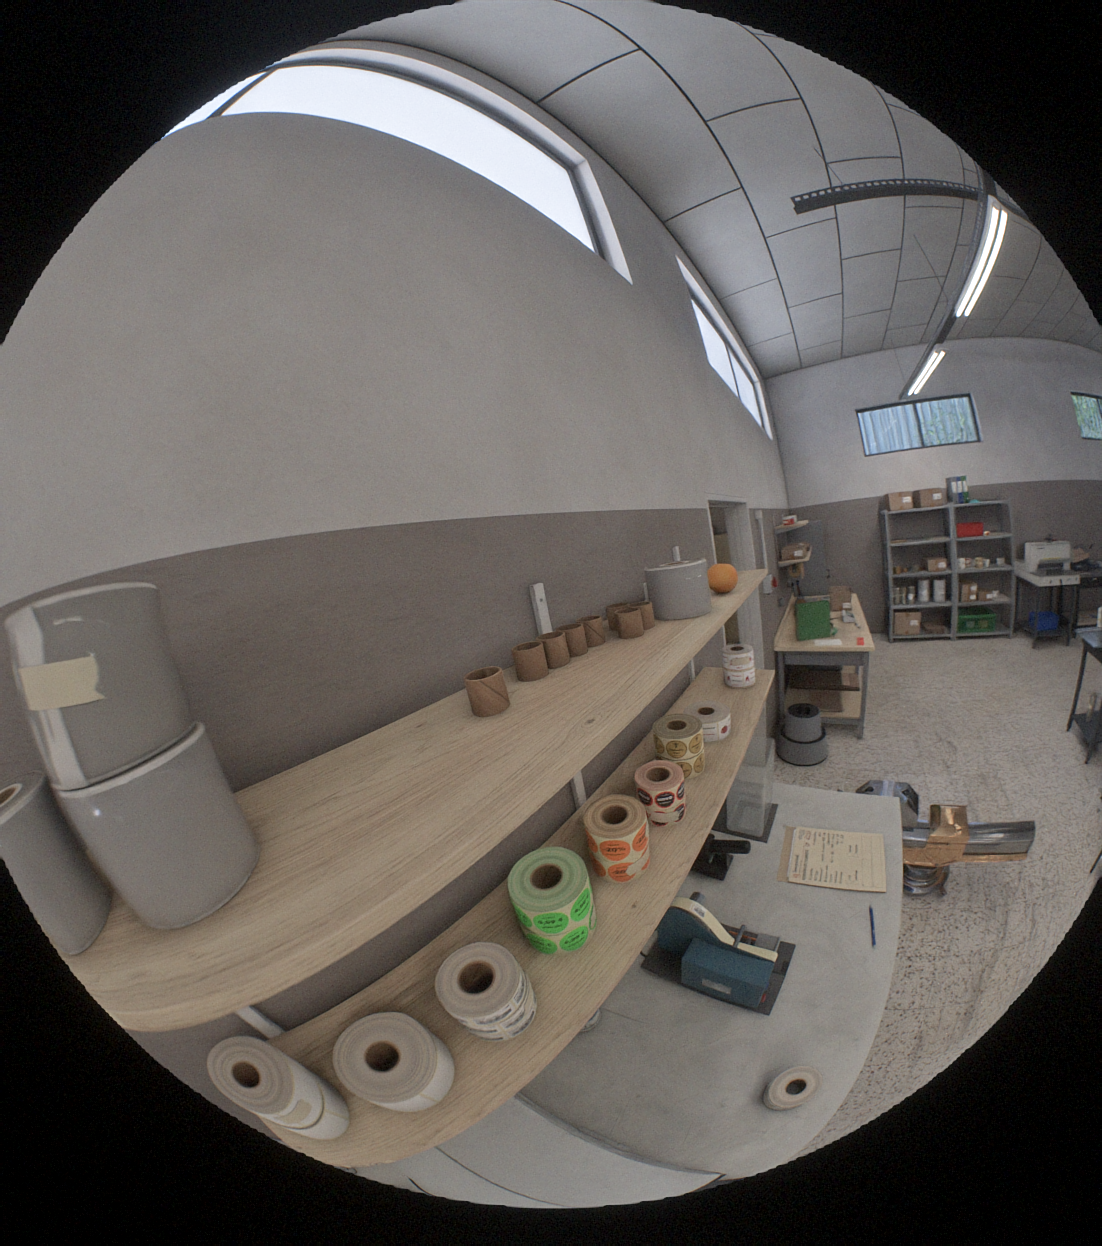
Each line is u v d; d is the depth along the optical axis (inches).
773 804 43.25
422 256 17.89
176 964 2.87
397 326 17.07
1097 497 53.62
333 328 14.30
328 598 14.70
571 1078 15.15
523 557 24.17
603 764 30.34
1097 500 54.08
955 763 64.72
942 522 132.47
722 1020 18.03
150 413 8.52
